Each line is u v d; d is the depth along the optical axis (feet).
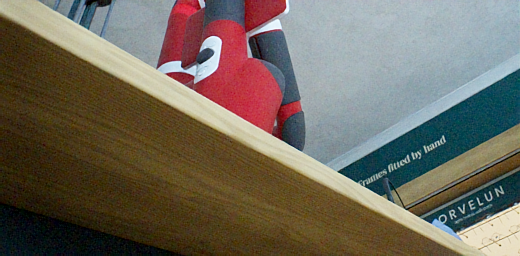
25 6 0.977
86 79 1.083
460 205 10.436
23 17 0.959
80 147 1.244
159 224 1.598
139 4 8.486
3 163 1.229
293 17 9.414
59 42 1.004
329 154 13.077
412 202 10.437
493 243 9.559
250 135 1.411
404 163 12.138
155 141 1.287
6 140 1.171
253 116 2.227
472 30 10.700
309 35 9.835
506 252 9.316
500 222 9.704
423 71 11.369
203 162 1.397
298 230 1.827
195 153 1.359
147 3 8.505
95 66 1.062
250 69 2.520
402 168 12.094
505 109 11.269
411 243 2.138
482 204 10.154
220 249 1.815
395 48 10.617
